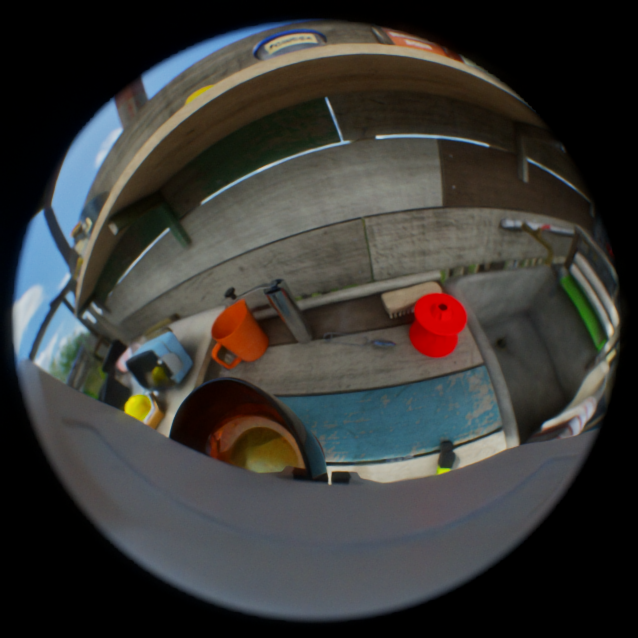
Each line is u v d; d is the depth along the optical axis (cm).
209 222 37.1
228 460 12.1
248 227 39.2
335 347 43.3
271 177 30.1
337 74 7.9
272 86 8.9
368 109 17.5
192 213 34.5
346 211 36.1
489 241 35.1
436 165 24.3
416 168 26.1
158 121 12.0
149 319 68.8
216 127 15.2
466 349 31.3
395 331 40.6
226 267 48.2
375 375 35.7
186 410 11.1
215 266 48.5
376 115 18.4
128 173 10.7
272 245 43.3
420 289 39.7
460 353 31.4
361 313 47.3
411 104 14.3
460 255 41.0
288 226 39.4
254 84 7.2
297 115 19.5
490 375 26.1
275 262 47.3
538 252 30.6
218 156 24.7
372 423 29.7
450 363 31.1
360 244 42.4
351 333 45.3
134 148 14.7
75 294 28.4
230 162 26.4
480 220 31.3
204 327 52.6
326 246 43.4
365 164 27.4
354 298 50.6
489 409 21.9
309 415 34.4
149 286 52.4
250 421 13.4
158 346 32.5
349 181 30.7
